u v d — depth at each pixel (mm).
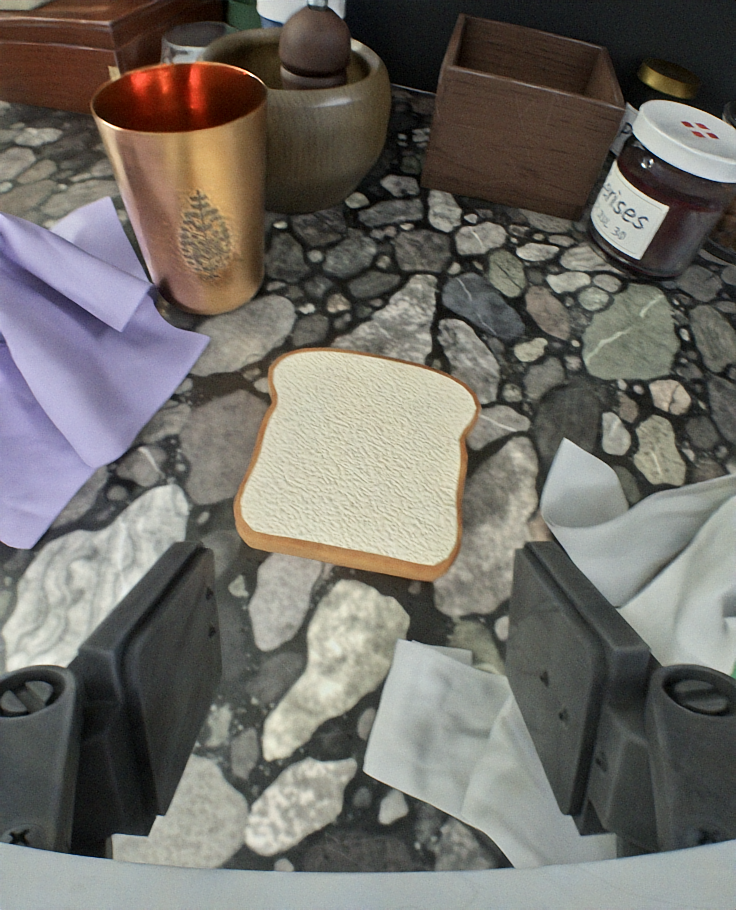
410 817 176
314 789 179
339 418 253
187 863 161
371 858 168
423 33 458
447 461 245
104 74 390
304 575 222
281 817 173
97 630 68
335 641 209
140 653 67
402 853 169
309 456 240
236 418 264
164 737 73
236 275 273
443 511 231
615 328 328
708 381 311
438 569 216
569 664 73
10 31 374
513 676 101
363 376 269
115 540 223
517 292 338
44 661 192
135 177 216
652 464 272
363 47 335
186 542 99
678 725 53
